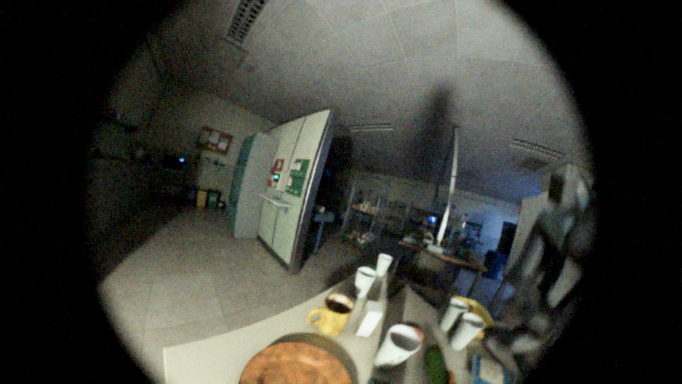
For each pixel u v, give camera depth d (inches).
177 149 70.35
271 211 76.80
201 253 44.53
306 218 61.41
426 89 51.33
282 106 105.34
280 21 26.40
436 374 4.72
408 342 7.84
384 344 7.67
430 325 12.47
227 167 117.15
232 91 79.13
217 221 84.40
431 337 10.29
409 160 160.98
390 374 6.18
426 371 5.87
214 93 78.05
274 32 31.89
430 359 6.42
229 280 39.59
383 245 158.84
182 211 69.65
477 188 148.84
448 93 46.47
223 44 31.50
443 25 16.71
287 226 65.42
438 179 187.60
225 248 58.44
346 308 12.59
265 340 7.72
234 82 67.56
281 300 41.66
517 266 2.61
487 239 149.85
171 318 13.13
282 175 66.53
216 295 29.84
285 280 54.56
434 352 6.87
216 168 107.65
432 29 20.12
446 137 84.38
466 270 108.84
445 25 16.35
